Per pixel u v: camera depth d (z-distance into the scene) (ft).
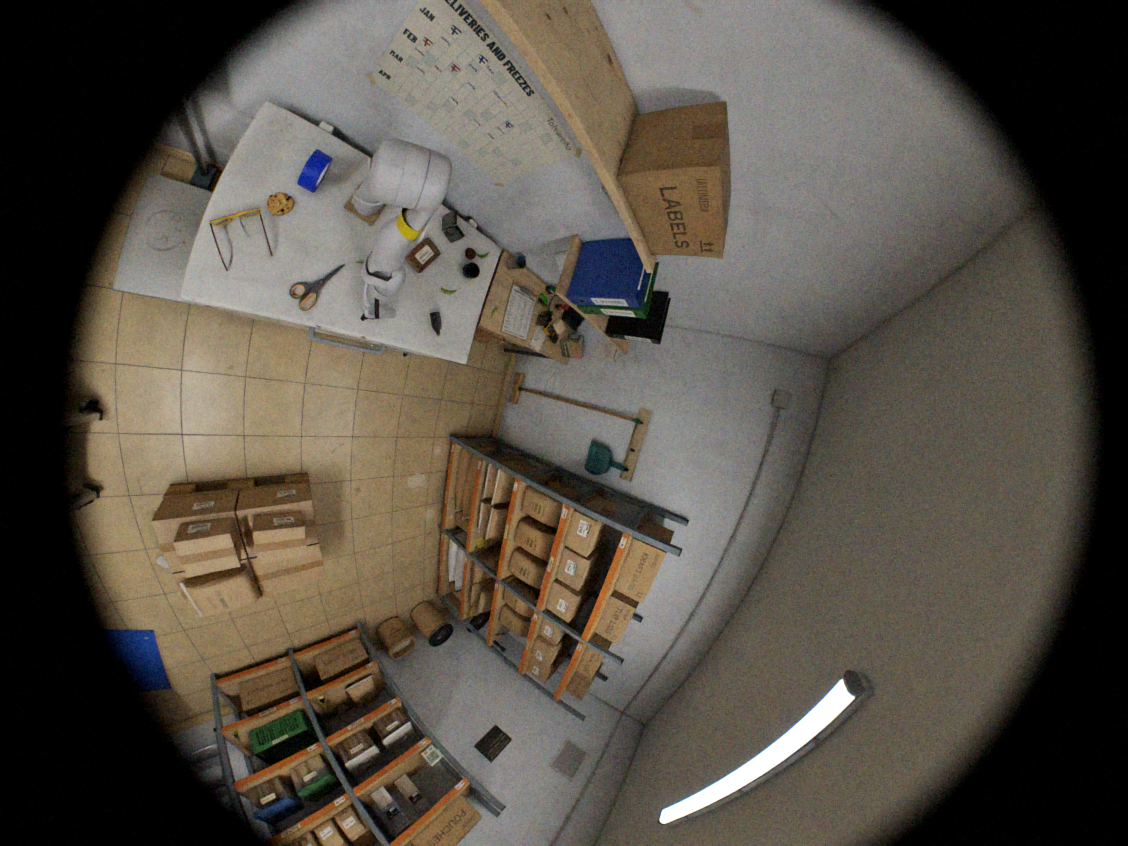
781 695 1.646
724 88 0.700
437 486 6.633
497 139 1.469
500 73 0.820
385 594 5.535
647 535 3.921
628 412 5.829
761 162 1.131
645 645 5.339
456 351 3.331
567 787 3.011
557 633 4.902
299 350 2.936
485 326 3.927
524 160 1.728
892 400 1.773
